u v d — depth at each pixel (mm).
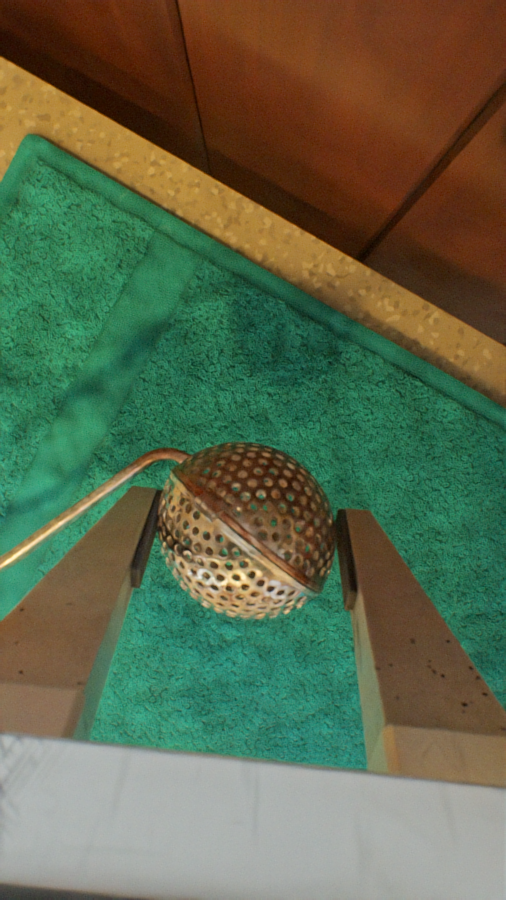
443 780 75
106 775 71
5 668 101
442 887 64
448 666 110
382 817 69
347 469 211
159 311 205
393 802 71
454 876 65
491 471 210
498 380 210
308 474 145
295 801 70
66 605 116
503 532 213
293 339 206
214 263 203
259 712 224
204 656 222
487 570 215
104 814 67
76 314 206
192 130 236
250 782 72
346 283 207
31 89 201
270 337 206
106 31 192
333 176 206
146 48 188
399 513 213
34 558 218
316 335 205
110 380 209
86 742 75
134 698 224
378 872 64
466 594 217
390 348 206
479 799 72
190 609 219
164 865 63
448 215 187
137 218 202
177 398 209
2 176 205
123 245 203
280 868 64
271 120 190
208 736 226
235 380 208
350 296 208
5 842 64
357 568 134
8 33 241
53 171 200
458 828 69
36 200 201
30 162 200
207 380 208
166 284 204
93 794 69
